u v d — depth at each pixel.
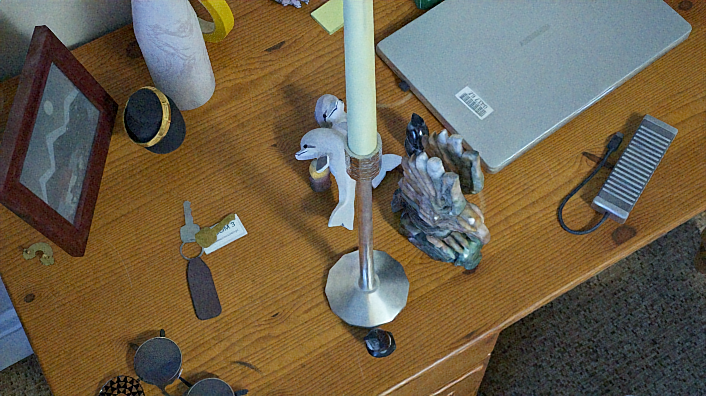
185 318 0.991
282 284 1.006
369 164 0.717
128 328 0.987
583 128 1.084
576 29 1.124
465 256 0.983
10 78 1.138
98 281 1.012
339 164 1.002
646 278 1.795
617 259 1.013
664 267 1.805
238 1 1.179
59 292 1.007
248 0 1.179
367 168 0.723
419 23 1.134
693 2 1.161
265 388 0.955
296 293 1.000
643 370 1.715
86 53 1.148
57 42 0.989
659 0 1.141
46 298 1.005
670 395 1.693
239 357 0.970
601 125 1.085
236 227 1.035
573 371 1.717
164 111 1.007
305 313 0.990
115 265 1.020
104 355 0.975
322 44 1.146
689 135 1.076
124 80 1.129
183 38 0.992
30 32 1.124
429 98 1.085
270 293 1.001
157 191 1.060
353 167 0.724
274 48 1.145
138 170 1.073
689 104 1.095
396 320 0.984
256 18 1.166
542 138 1.068
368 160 0.711
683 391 1.696
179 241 1.031
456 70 1.102
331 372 0.961
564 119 1.069
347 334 0.979
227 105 1.109
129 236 1.035
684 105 1.095
